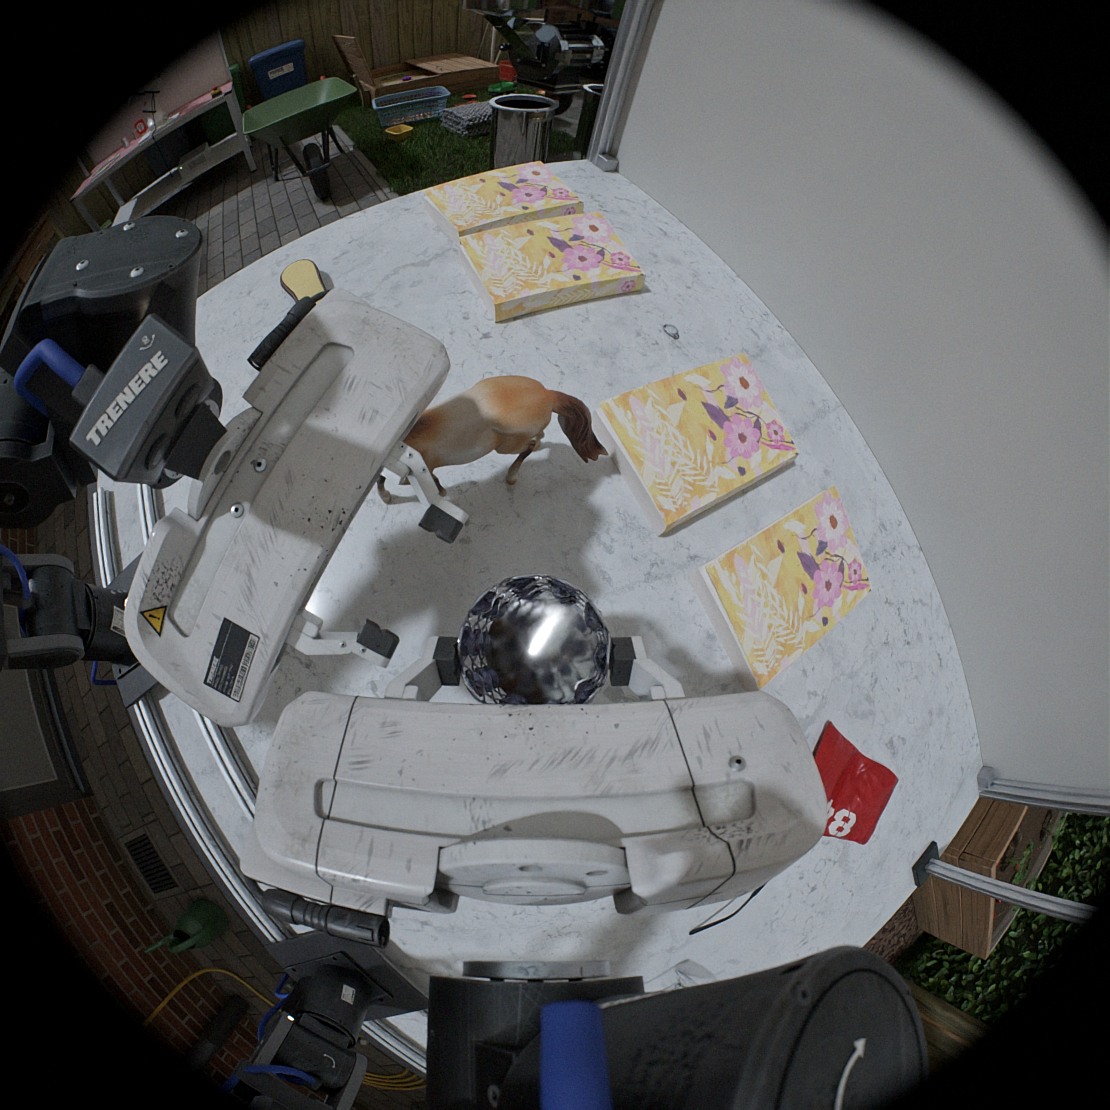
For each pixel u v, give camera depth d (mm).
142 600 106
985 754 406
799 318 460
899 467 439
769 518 419
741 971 307
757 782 115
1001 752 370
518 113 976
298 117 866
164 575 114
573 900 113
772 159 314
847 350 422
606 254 428
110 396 55
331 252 416
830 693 391
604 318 441
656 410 378
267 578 139
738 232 446
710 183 418
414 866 90
